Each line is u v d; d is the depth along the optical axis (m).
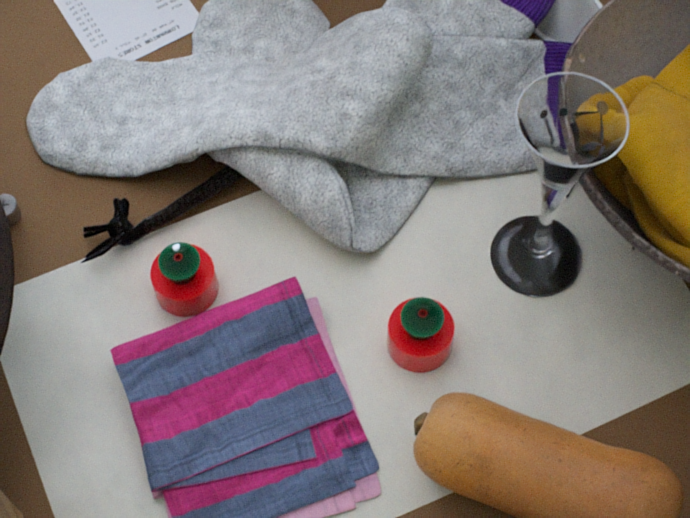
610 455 0.552
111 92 0.702
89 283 0.652
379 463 0.602
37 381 0.625
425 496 0.594
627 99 0.644
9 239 0.585
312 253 0.659
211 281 0.630
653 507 0.531
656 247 0.586
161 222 0.659
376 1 0.743
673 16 0.671
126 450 0.607
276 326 0.623
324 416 0.607
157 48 0.727
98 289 0.650
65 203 0.677
